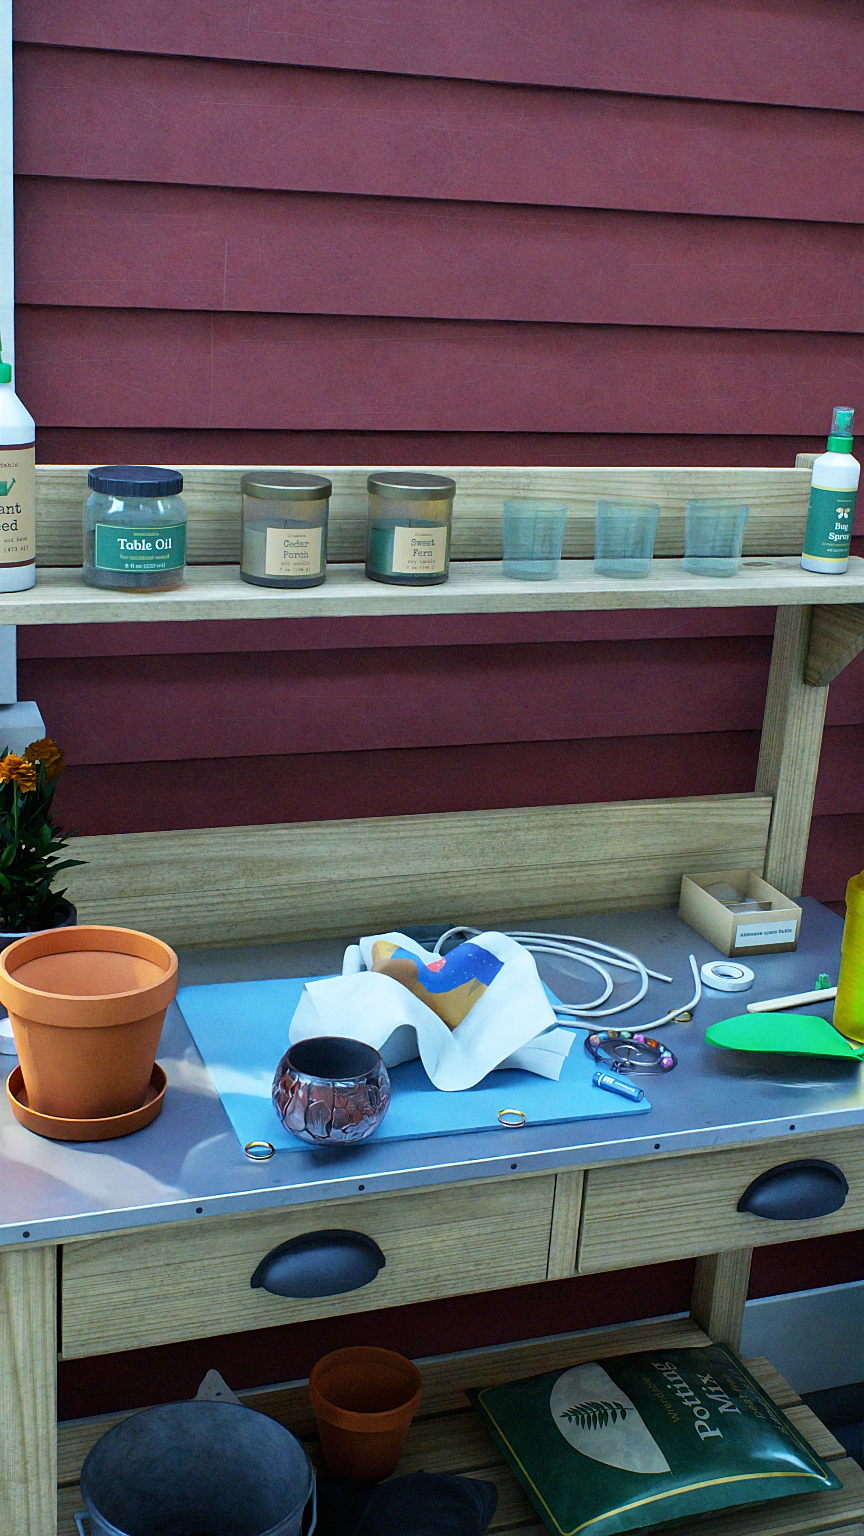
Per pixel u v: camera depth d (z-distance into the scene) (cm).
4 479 142.7
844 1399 231.4
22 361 157.9
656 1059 154.4
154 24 152.8
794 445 187.3
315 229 163.2
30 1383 133.3
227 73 156.7
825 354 185.0
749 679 193.8
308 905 174.3
